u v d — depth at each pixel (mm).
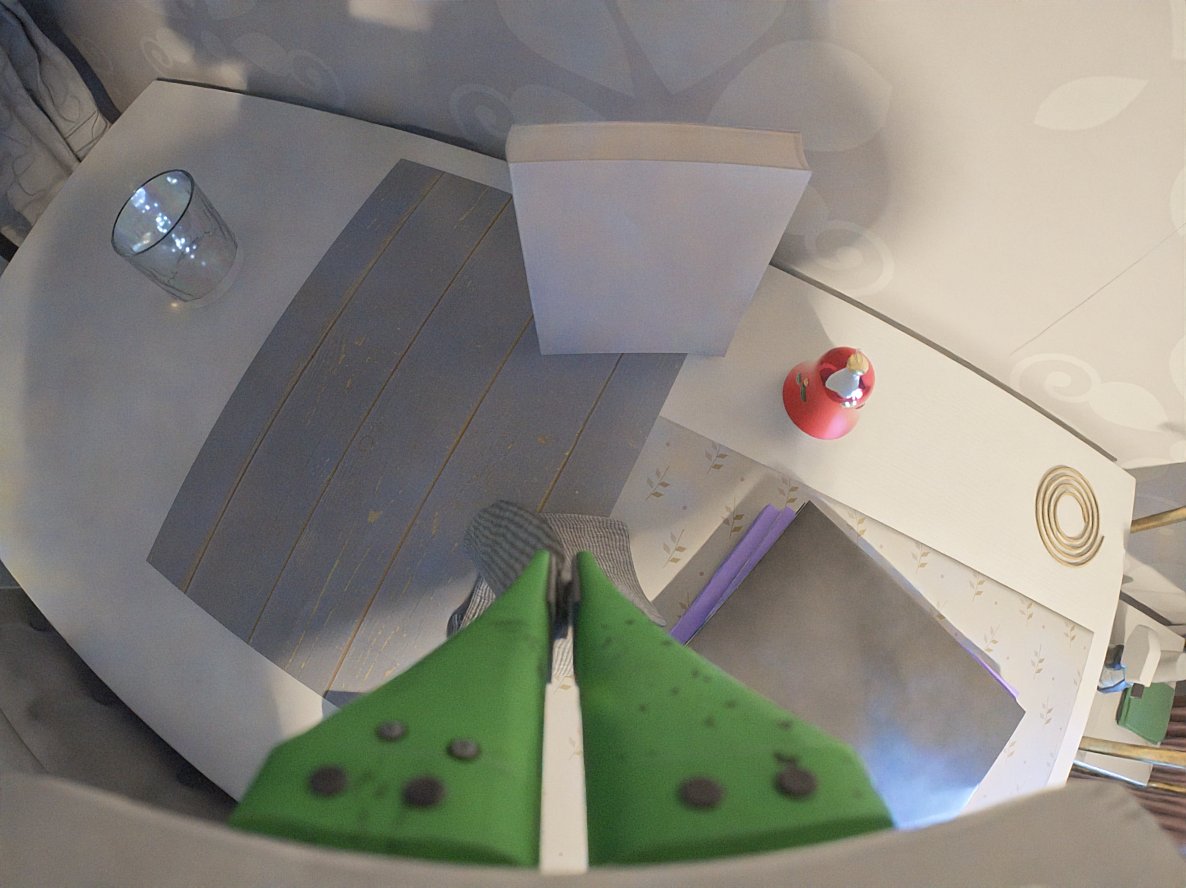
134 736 312
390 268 416
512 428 383
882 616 326
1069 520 373
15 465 365
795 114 310
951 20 202
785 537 339
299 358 394
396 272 415
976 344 407
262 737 321
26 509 354
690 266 295
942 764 299
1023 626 350
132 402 384
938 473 382
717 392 394
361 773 51
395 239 423
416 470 373
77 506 358
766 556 336
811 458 383
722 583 349
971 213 304
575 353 398
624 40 312
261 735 321
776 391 396
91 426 377
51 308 410
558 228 261
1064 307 319
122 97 619
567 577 246
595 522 351
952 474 382
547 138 221
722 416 389
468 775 53
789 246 427
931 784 295
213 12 392
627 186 234
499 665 76
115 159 464
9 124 421
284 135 461
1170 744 553
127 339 400
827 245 404
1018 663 343
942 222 325
